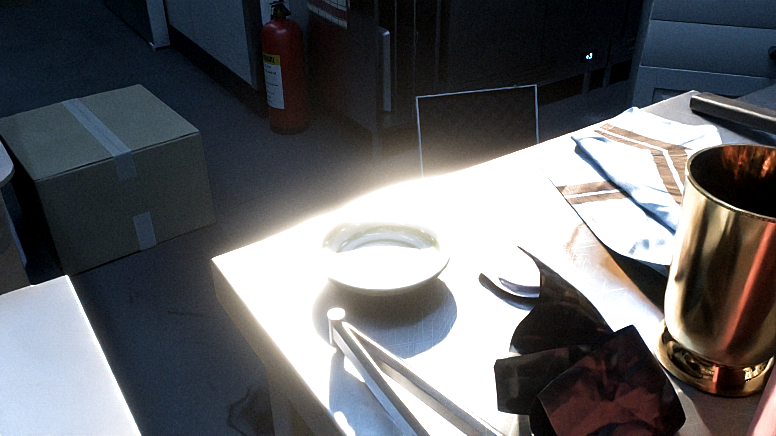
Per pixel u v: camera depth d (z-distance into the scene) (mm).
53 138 1978
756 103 785
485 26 2419
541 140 2661
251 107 2903
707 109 697
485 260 495
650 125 686
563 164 621
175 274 1977
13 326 448
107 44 3629
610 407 342
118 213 1969
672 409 356
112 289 1922
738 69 1827
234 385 1620
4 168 490
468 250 514
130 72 3292
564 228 537
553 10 2567
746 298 353
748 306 355
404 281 469
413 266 484
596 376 346
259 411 1553
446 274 490
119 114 2109
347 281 446
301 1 2572
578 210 555
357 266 485
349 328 416
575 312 403
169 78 3225
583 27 2700
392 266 484
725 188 400
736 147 387
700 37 1815
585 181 595
